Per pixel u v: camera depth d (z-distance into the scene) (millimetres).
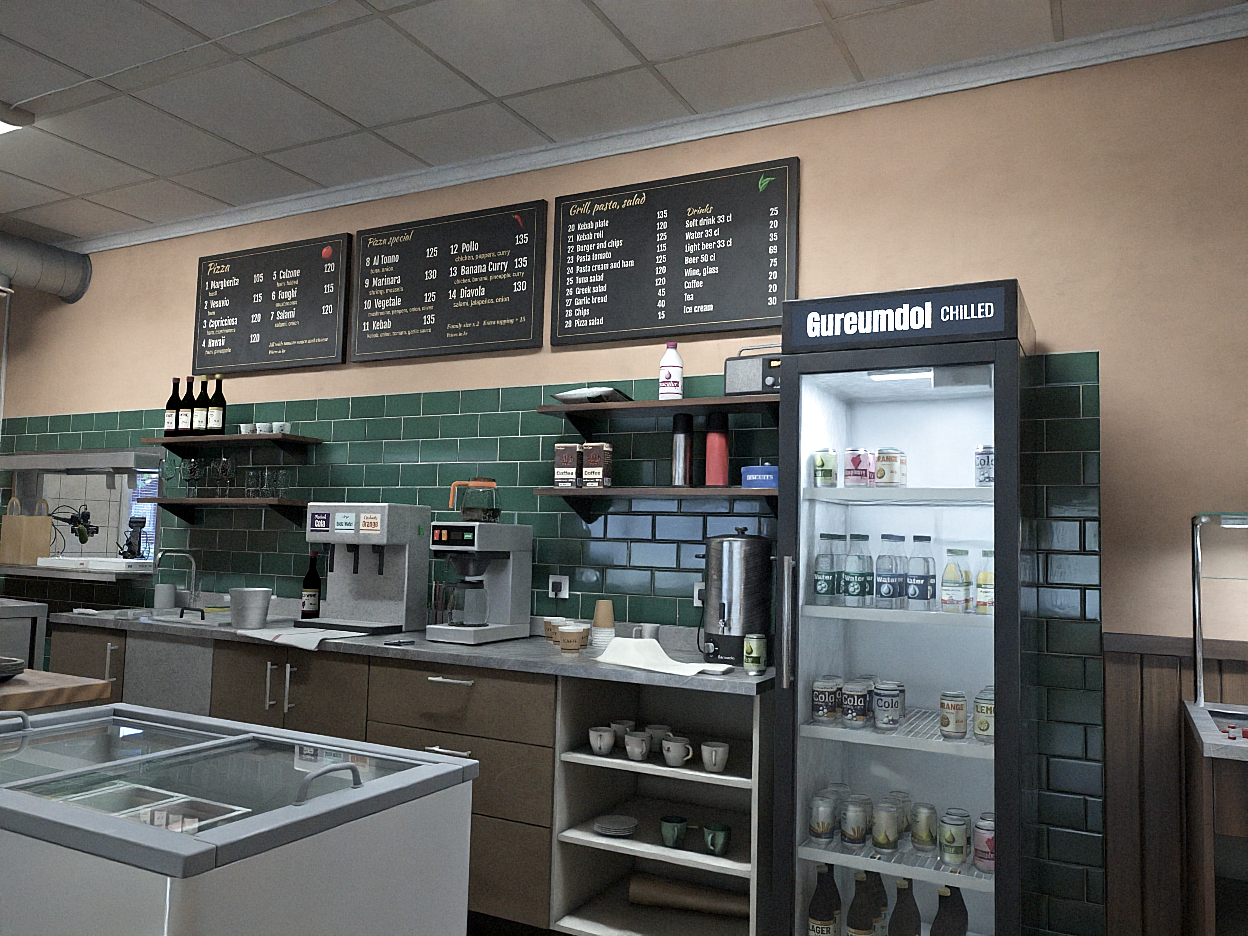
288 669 3377
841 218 3215
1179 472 2696
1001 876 2235
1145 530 2724
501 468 3780
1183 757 2636
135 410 4872
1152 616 2699
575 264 3650
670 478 3432
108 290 5057
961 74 3039
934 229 3068
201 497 4586
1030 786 2521
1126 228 2808
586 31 2902
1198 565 2559
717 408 3211
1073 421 2830
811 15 2780
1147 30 2783
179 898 1162
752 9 2757
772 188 3297
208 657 3631
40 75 3284
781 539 2549
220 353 4549
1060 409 2850
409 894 1519
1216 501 2649
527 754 2937
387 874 1474
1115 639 2718
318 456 4248
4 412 5416
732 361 3200
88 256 5154
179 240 4818
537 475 3699
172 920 1159
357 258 4183
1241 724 2365
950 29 2834
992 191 2993
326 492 4209
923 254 3078
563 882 2924
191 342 4714
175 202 4520
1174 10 2704
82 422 5067
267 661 3484
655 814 3135
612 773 3213
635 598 3460
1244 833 2031
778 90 3242
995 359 2332
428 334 3961
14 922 1299
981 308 2359
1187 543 2674
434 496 3926
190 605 4427
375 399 4118
